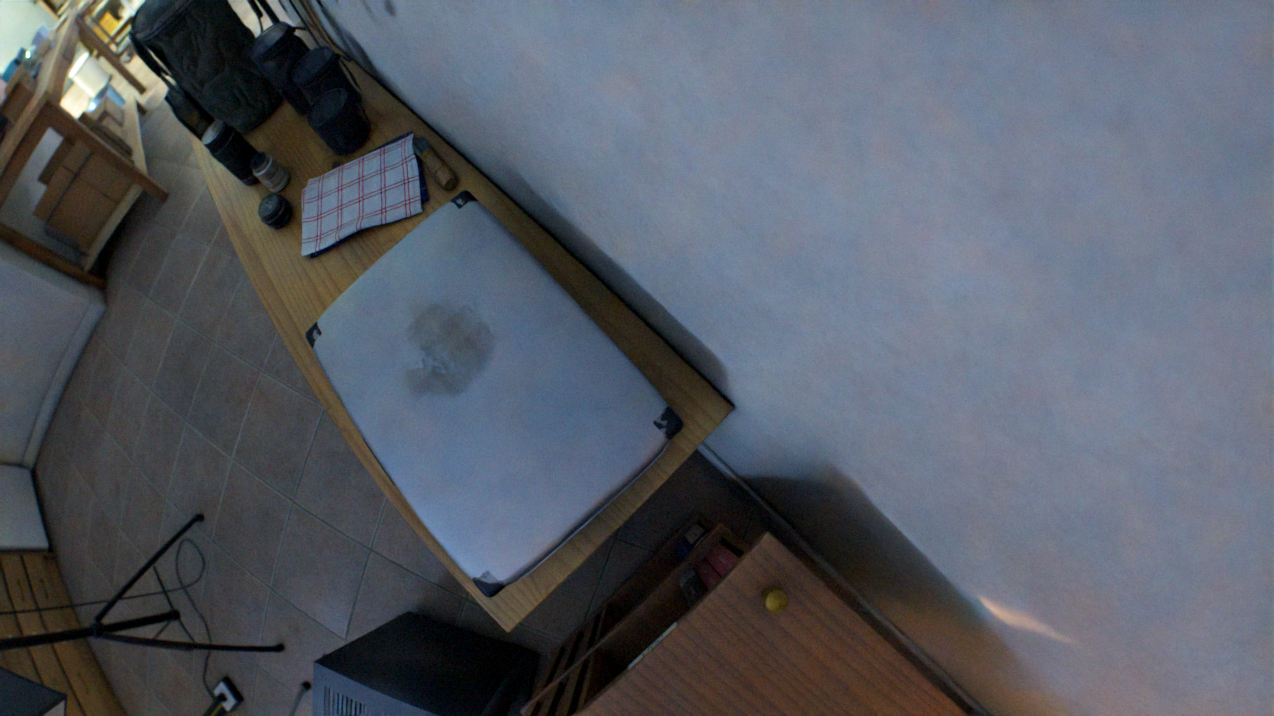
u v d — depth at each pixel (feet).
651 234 1.420
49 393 3.556
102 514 3.496
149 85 5.271
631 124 1.006
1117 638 0.752
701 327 1.721
